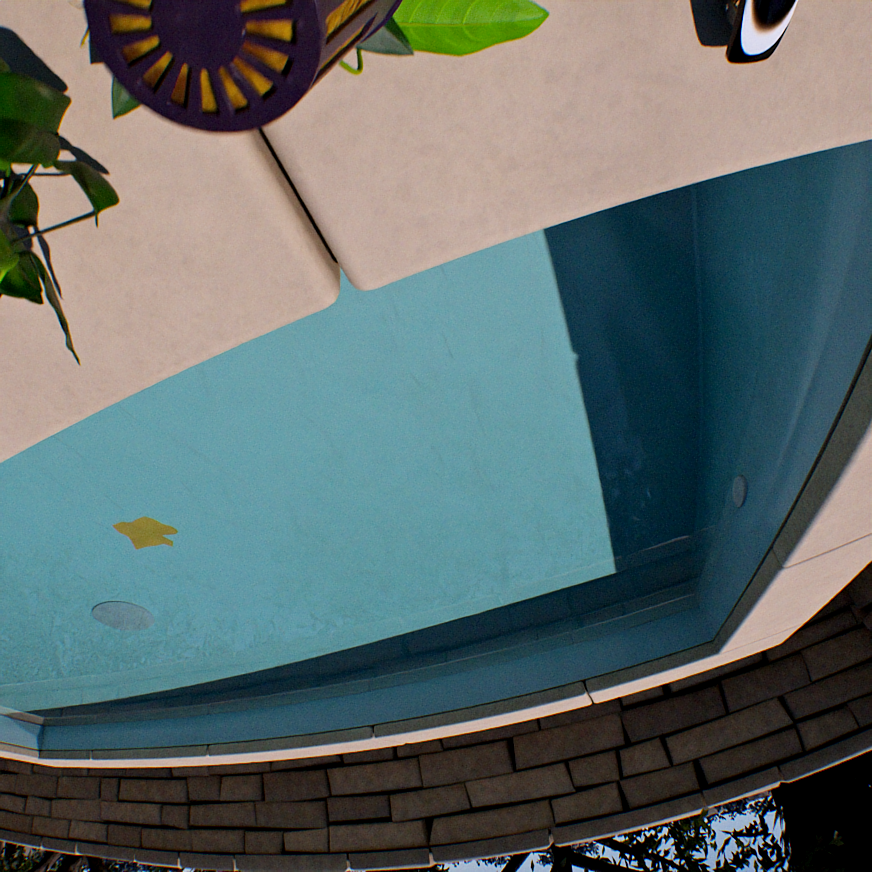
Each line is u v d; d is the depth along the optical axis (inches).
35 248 6.22
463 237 7.55
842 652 61.36
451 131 6.23
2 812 84.47
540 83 5.85
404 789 72.35
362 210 6.94
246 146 6.02
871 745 52.48
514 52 5.50
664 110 6.26
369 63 5.39
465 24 4.90
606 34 5.39
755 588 30.15
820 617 65.52
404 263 7.75
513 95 5.94
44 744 60.58
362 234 7.24
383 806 69.67
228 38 2.23
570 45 5.48
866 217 11.59
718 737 61.32
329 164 6.33
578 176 6.97
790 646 64.86
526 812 63.58
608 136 6.52
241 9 2.11
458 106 5.98
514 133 6.36
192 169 5.99
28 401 8.41
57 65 4.50
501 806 67.01
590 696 48.93
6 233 4.50
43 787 85.91
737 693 63.68
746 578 31.54
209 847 71.24
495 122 6.21
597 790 62.78
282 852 69.34
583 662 48.44
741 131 6.55
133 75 2.38
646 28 5.35
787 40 5.44
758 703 62.31
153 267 6.98
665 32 5.39
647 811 58.51
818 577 29.03
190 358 8.47
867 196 11.22
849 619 63.50
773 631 41.69
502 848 61.19
